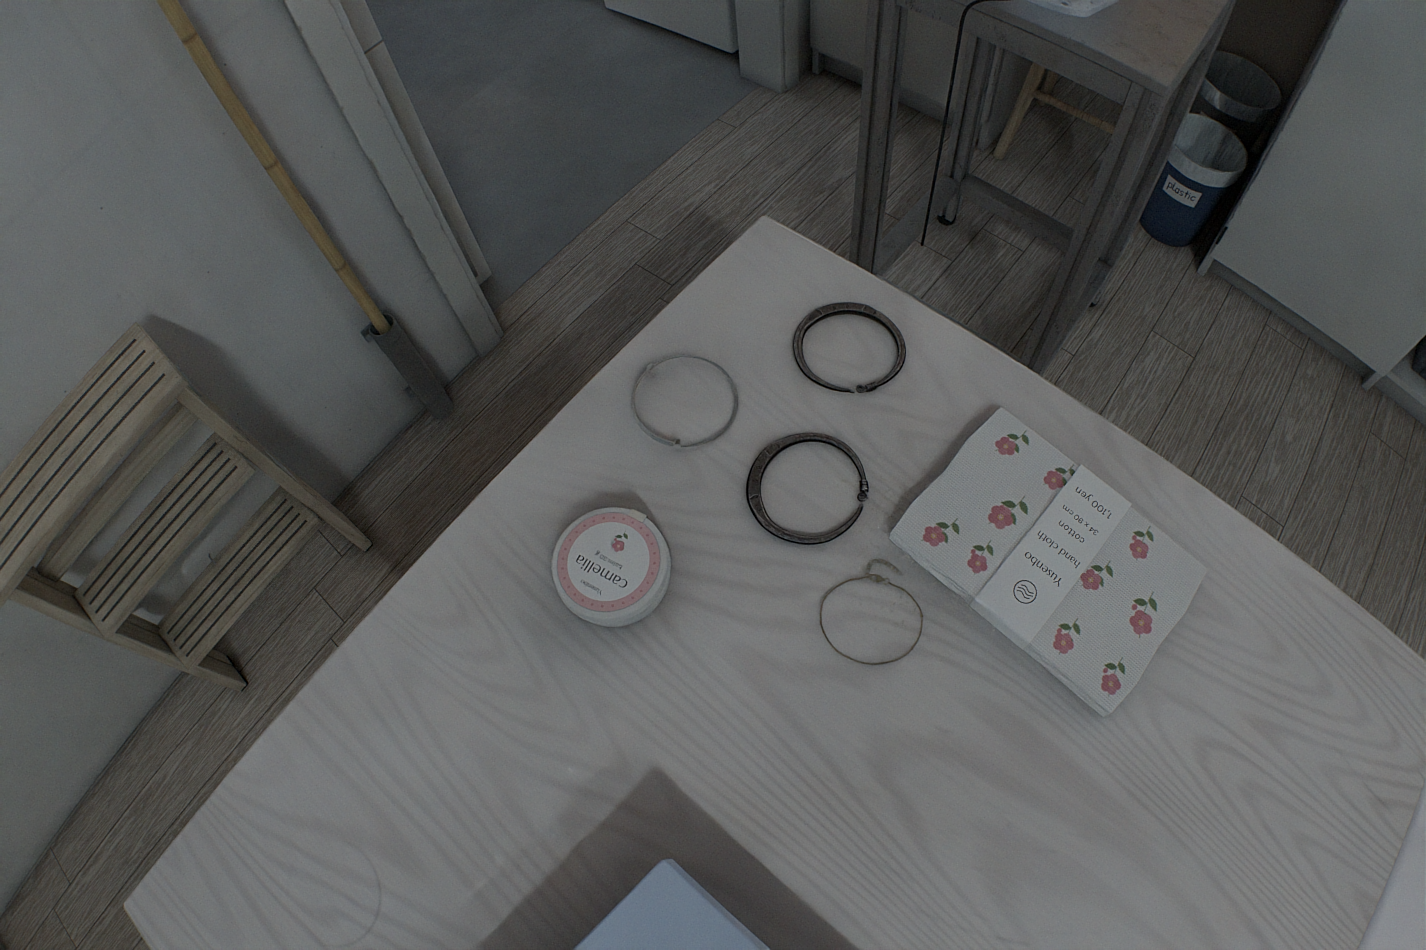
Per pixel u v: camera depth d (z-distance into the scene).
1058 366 1.439
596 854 0.409
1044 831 0.392
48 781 1.148
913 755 0.416
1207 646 0.421
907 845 0.397
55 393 0.851
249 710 1.302
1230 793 0.386
